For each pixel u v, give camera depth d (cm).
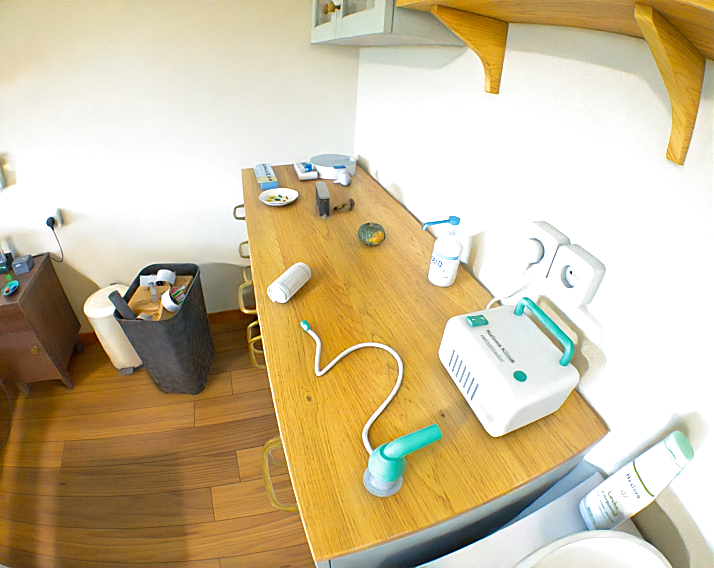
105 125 110.0
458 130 79.6
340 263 84.2
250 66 118.7
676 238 35.4
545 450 46.1
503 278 74.4
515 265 69.9
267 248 88.1
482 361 47.6
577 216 52.3
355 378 56.7
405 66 96.4
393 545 40.3
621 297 46.1
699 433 32.1
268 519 106.5
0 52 64.7
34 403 124.6
